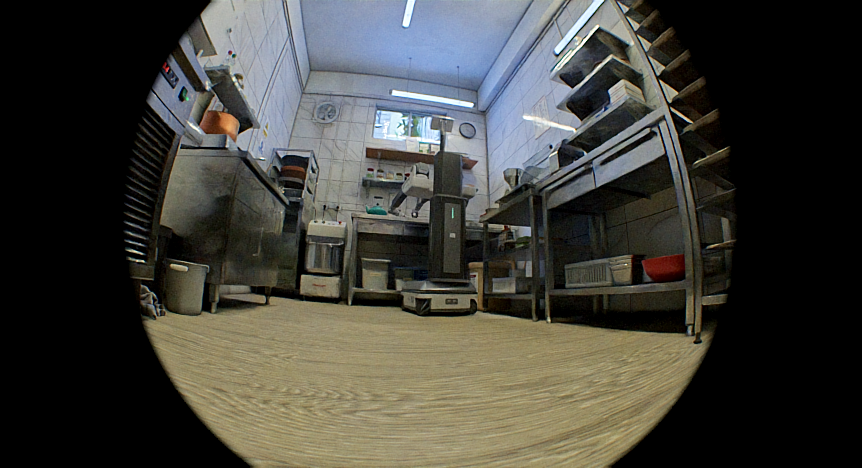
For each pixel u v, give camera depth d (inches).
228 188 45.53
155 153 24.26
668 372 16.49
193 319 31.60
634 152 40.02
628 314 60.30
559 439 11.09
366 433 12.49
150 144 21.53
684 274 31.84
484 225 102.27
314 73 155.33
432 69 158.89
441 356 32.25
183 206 42.37
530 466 9.02
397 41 136.45
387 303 130.82
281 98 117.96
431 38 134.18
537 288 66.66
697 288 23.50
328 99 153.29
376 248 140.63
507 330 52.86
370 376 23.04
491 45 136.52
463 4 110.85
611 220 71.06
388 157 149.97
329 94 153.48
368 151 143.18
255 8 67.08
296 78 133.93
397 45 139.45
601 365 23.35
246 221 52.15
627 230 64.79
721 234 36.67
